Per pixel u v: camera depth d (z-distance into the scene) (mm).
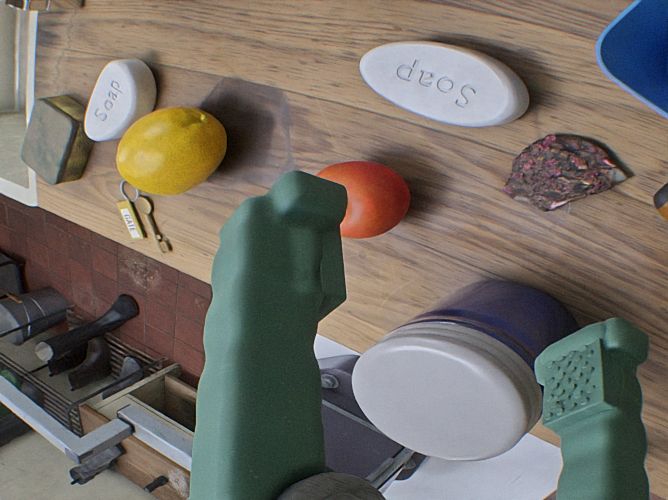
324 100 345
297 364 100
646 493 130
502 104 261
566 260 332
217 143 371
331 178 322
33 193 607
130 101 396
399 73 283
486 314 312
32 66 477
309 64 332
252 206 122
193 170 378
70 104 452
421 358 295
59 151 468
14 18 726
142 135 356
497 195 329
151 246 530
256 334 101
